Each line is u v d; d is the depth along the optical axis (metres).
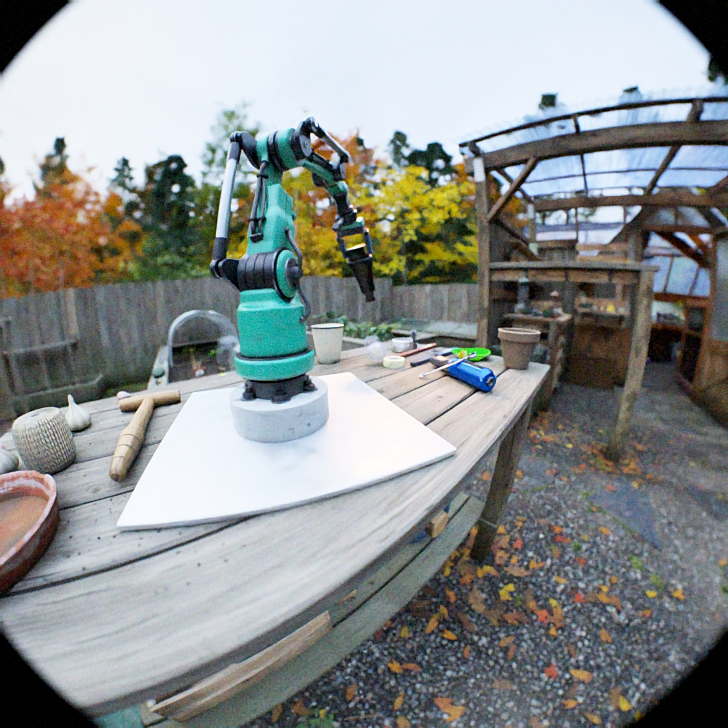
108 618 0.069
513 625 0.499
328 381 0.519
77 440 0.245
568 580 0.592
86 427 0.284
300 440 0.295
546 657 0.365
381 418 0.352
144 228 9.783
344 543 0.162
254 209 0.280
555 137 1.089
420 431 0.311
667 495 0.762
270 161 0.290
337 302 5.184
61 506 0.135
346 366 0.668
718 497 0.560
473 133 1.364
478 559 0.777
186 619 0.088
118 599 0.083
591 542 0.711
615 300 2.150
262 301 0.287
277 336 0.290
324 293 4.936
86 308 2.292
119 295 2.589
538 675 0.322
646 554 0.540
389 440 0.294
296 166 0.308
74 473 0.182
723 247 1.076
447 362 0.561
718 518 0.467
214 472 0.223
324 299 4.959
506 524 0.938
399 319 5.951
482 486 1.217
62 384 2.082
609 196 1.931
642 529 0.654
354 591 0.488
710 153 0.655
